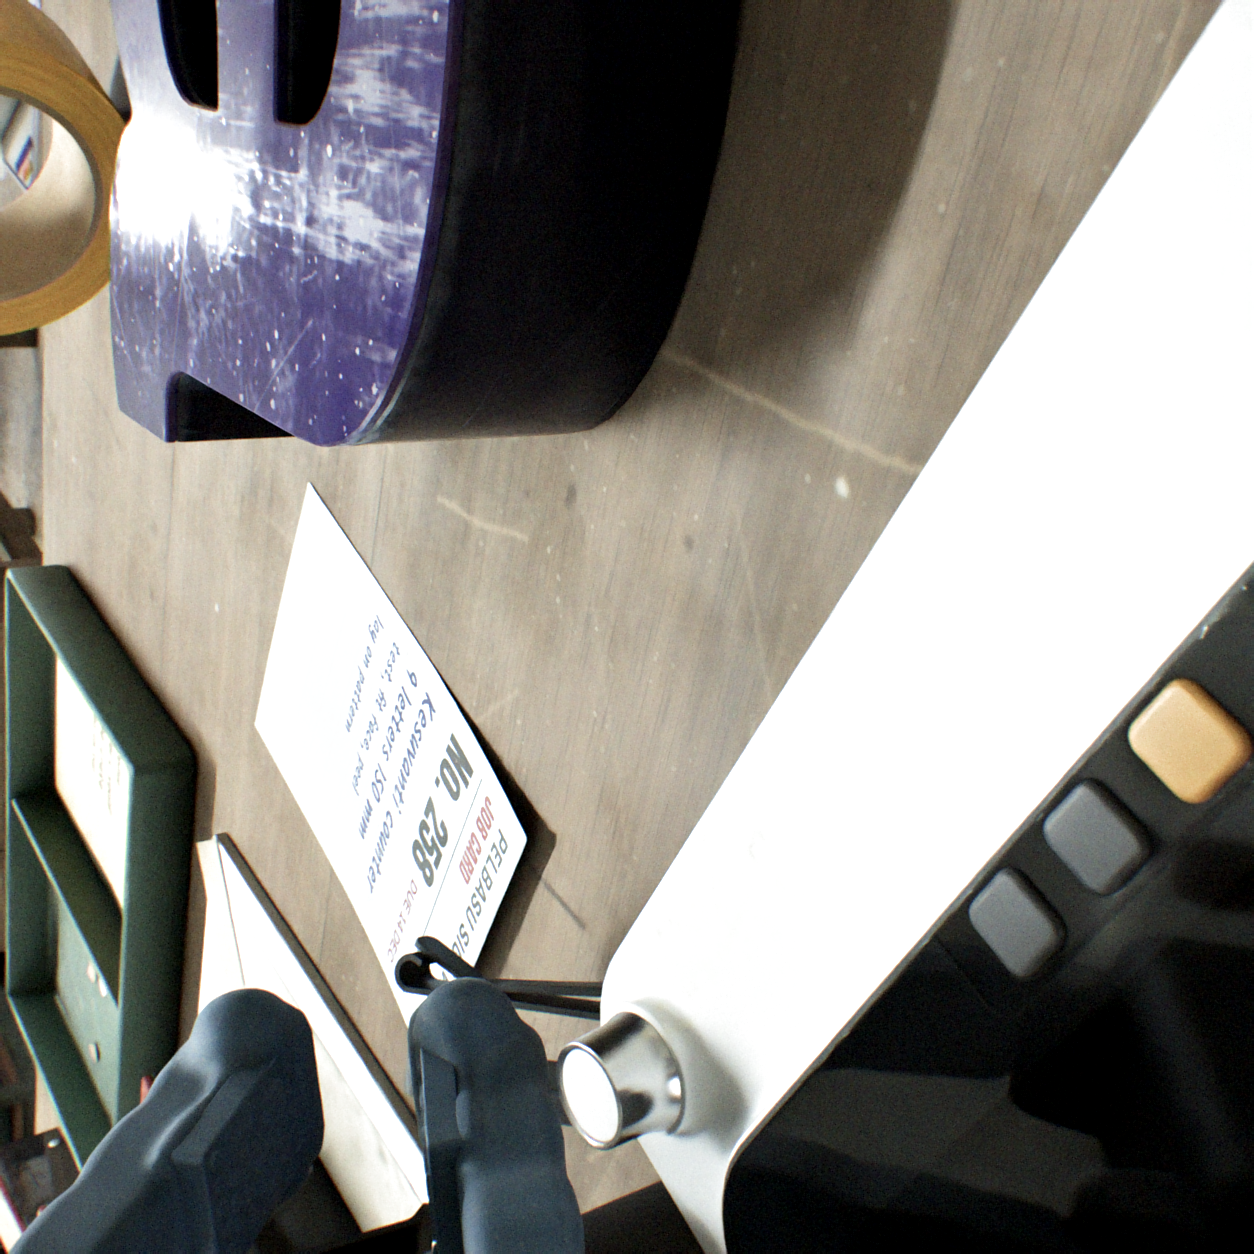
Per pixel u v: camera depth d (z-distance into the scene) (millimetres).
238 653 484
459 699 363
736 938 183
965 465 143
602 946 323
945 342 221
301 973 462
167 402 338
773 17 242
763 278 252
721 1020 188
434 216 228
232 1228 222
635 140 244
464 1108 219
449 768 368
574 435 306
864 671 158
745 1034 185
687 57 244
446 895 375
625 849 311
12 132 3165
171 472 514
